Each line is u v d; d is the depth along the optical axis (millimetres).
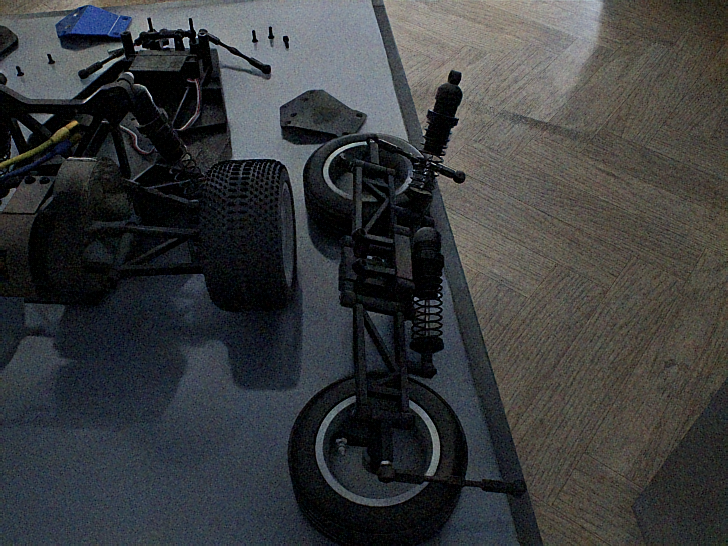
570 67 1881
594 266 1419
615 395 1224
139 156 485
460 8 2082
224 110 506
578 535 1064
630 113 1750
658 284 1388
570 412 1202
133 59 546
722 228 1489
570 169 1611
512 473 360
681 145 1670
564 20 2040
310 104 535
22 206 341
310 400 351
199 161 481
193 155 485
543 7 2088
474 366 402
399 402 341
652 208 1529
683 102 1782
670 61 1904
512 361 1270
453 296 435
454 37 1977
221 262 357
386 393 338
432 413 342
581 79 1845
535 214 1515
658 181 1586
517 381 1243
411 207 429
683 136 1692
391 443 320
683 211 1523
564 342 1297
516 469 361
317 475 321
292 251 422
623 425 1186
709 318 1333
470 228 1488
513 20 2038
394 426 330
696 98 1794
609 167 1616
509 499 350
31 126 381
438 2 2105
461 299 434
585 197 1551
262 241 357
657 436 1172
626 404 1212
